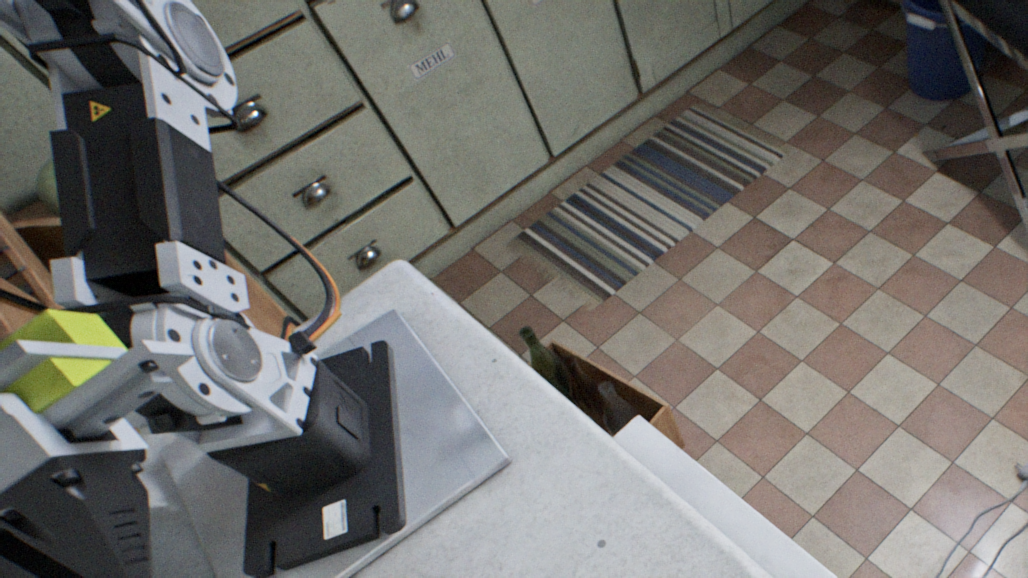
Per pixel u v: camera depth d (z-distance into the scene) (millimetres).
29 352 278
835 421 1570
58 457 286
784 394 1622
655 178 2042
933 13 1837
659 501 549
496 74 1720
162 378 298
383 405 604
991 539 1393
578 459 577
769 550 539
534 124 1892
